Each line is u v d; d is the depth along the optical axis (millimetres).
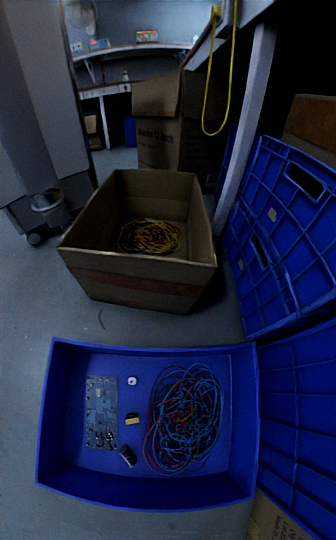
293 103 105
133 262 269
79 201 596
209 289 467
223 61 274
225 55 220
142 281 311
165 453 216
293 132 143
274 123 580
